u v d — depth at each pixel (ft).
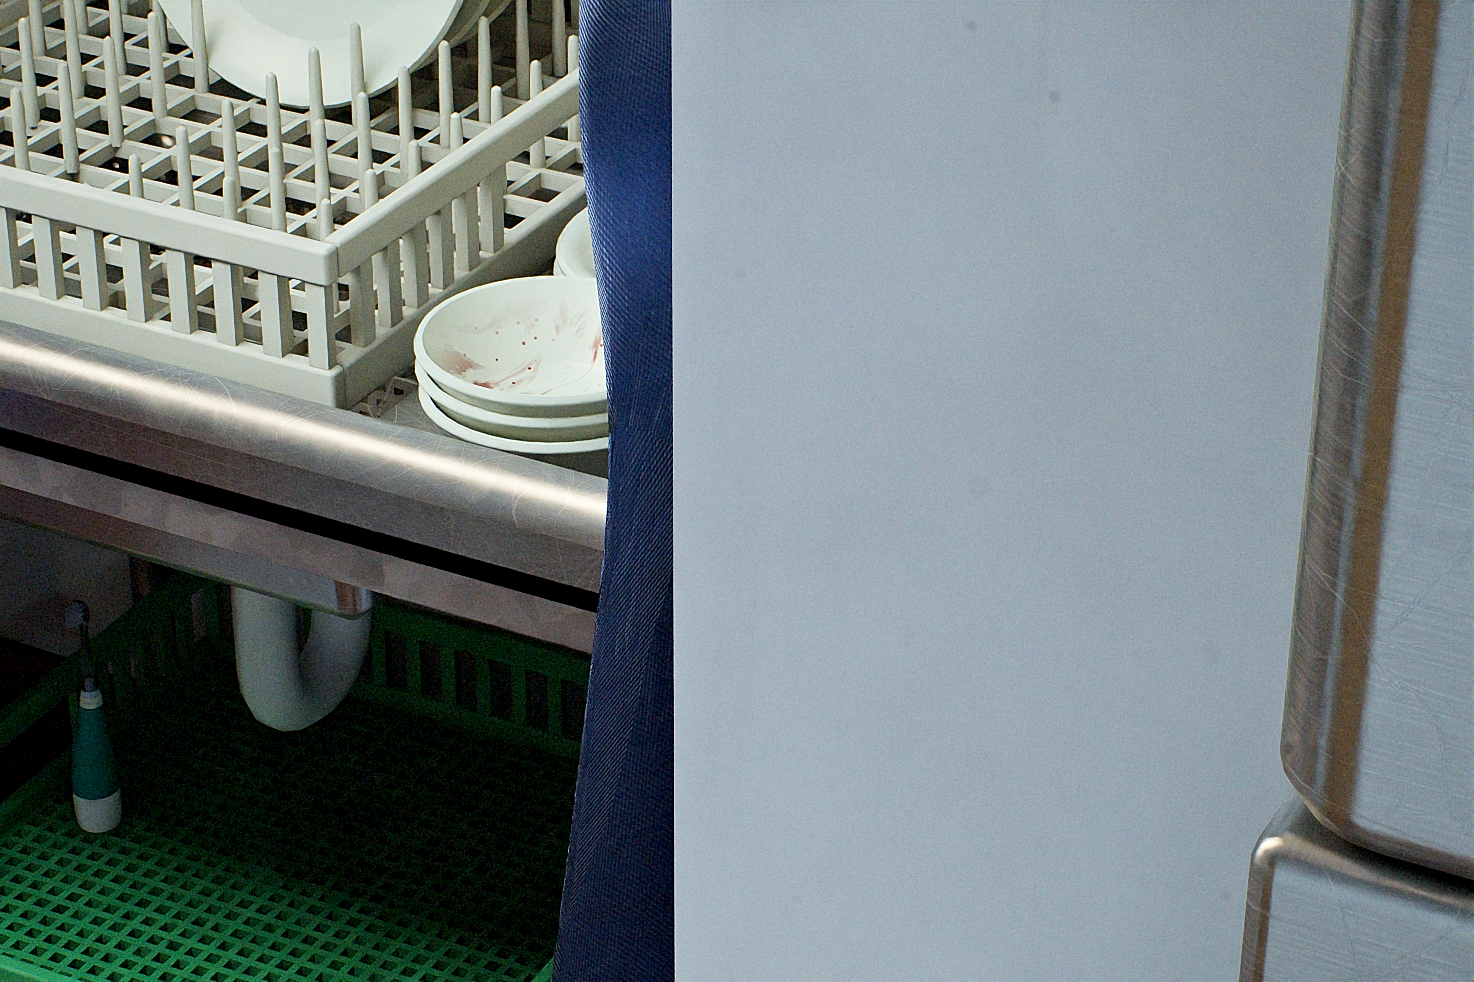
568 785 8.556
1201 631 2.938
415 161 6.753
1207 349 2.818
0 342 6.119
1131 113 2.758
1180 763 3.006
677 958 3.381
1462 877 1.145
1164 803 3.032
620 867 4.285
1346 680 1.118
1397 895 1.146
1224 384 2.825
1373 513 1.087
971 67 2.807
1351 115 1.047
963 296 2.904
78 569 9.901
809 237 2.950
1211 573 2.908
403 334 6.476
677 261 3.024
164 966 7.917
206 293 6.710
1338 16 2.641
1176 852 3.049
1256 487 2.853
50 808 8.462
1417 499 1.076
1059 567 2.977
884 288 2.937
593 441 5.894
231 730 8.756
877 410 2.994
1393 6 1.015
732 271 3.002
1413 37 1.013
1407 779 1.122
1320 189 2.710
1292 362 2.787
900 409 2.983
